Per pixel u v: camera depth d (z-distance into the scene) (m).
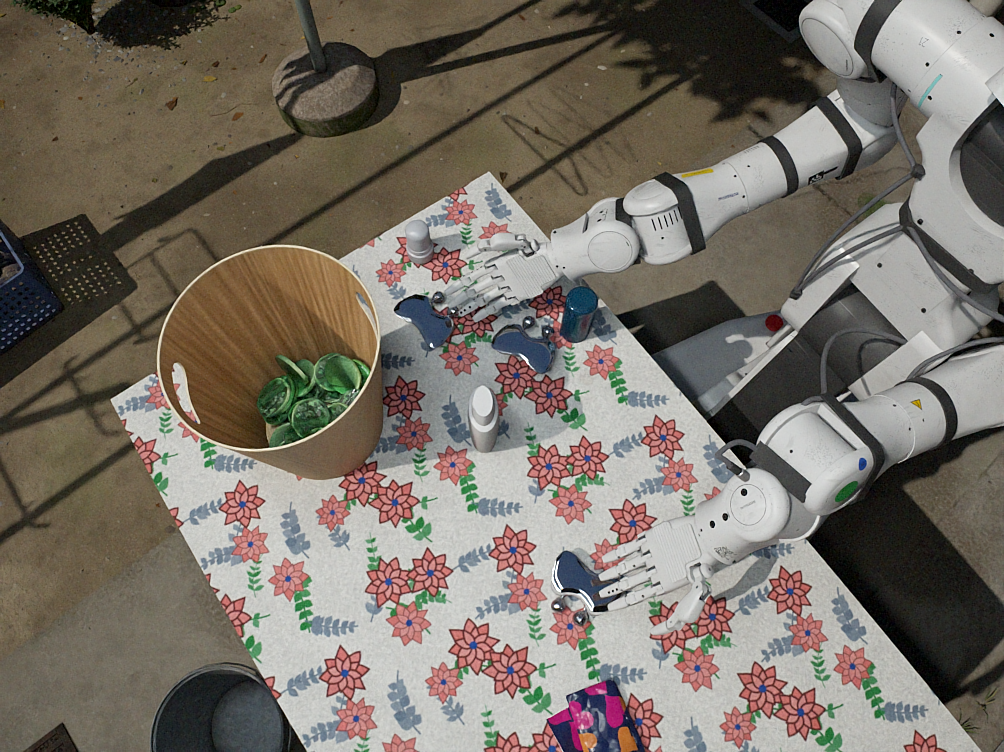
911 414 0.742
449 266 1.171
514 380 1.099
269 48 2.410
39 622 1.699
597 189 2.208
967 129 0.618
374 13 2.479
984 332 2.053
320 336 1.014
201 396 0.863
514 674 0.942
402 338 1.121
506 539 1.009
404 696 0.929
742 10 2.525
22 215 2.143
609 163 2.247
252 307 0.916
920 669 1.699
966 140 0.644
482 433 0.929
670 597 0.983
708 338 1.608
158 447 1.048
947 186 0.676
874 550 1.809
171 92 2.332
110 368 1.956
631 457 1.057
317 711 0.919
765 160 0.919
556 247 0.984
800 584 0.992
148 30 2.442
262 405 1.014
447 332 1.099
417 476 1.040
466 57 2.405
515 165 2.236
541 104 2.332
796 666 0.950
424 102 2.326
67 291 2.045
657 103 2.345
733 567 0.999
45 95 2.327
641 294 2.074
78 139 2.255
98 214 2.146
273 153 2.240
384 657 0.947
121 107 2.307
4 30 2.446
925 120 2.354
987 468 1.896
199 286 0.826
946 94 0.613
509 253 1.029
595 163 2.246
